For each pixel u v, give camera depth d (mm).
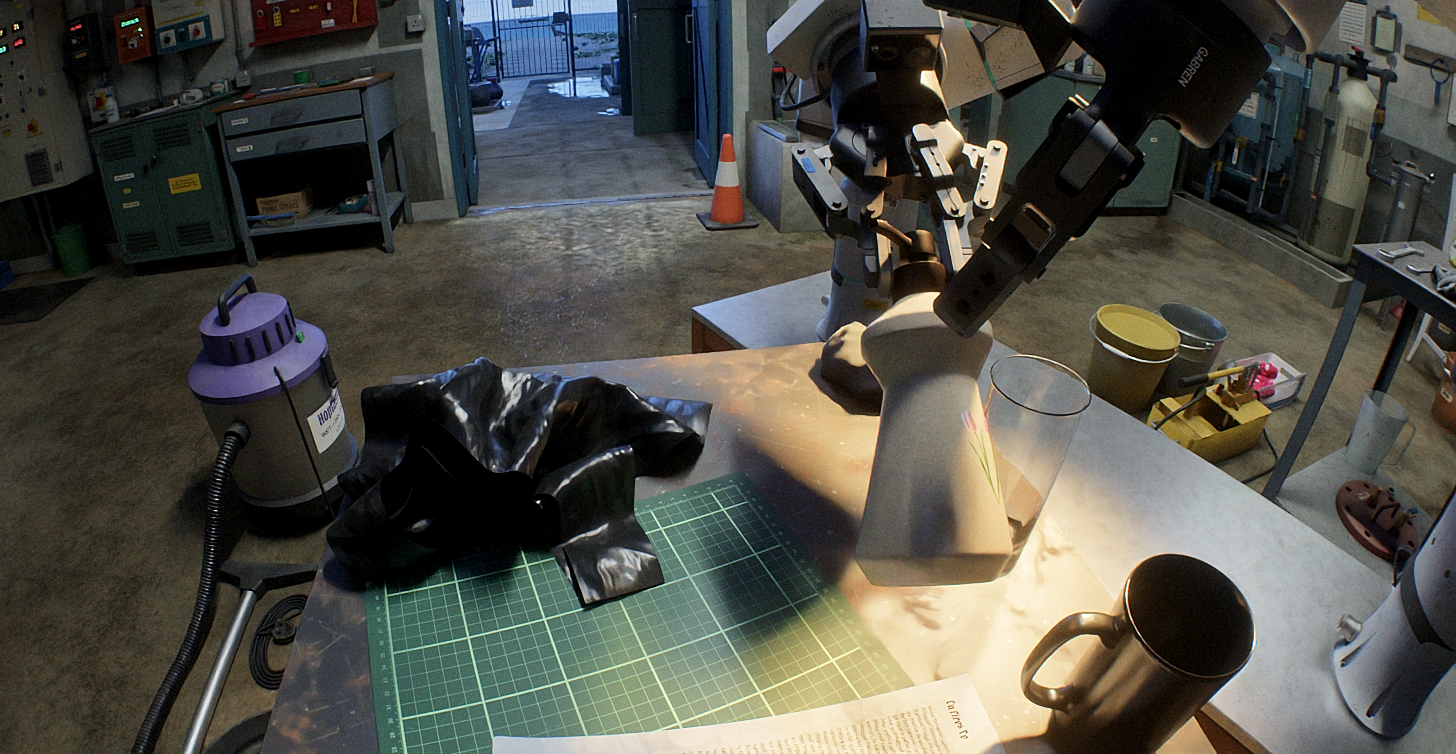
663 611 381
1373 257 629
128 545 1302
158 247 2983
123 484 1517
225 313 1197
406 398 528
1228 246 2708
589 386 498
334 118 2795
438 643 361
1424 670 183
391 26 3066
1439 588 193
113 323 2544
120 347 2313
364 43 3091
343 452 1437
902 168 338
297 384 1266
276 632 1097
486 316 2406
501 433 551
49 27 2626
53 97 2751
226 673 994
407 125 3308
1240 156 2689
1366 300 722
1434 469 898
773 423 557
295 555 1324
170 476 1563
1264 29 129
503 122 6446
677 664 343
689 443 528
